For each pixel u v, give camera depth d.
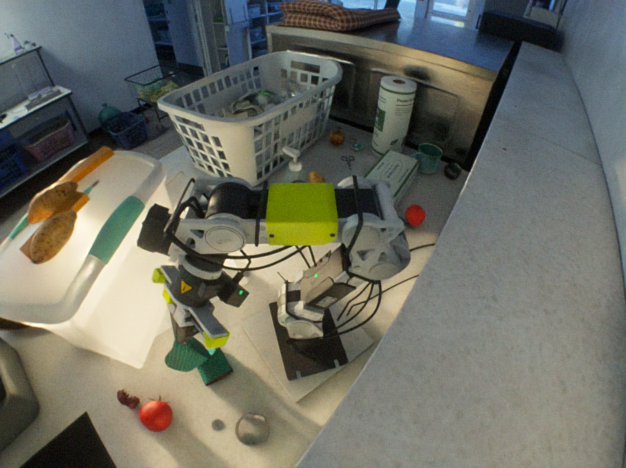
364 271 0.363
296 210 0.313
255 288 0.694
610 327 0.204
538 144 0.423
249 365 0.569
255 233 0.313
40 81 2.509
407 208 0.801
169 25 4.261
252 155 0.834
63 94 2.362
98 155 0.530
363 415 0.178
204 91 4.194
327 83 0.899
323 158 1.052
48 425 0.447
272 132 0.836
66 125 2.639
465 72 0.815
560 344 0.200
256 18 4.440
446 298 0.237
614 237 0.279
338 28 0.961
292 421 0.495
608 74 0.472
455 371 0.194
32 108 2.191
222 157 0.910
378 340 0.604
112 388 0.517
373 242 0.318
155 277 0.422
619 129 0.364
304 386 0.533
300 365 0.554
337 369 0.555
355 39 0.967
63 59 2.603
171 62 5.598
